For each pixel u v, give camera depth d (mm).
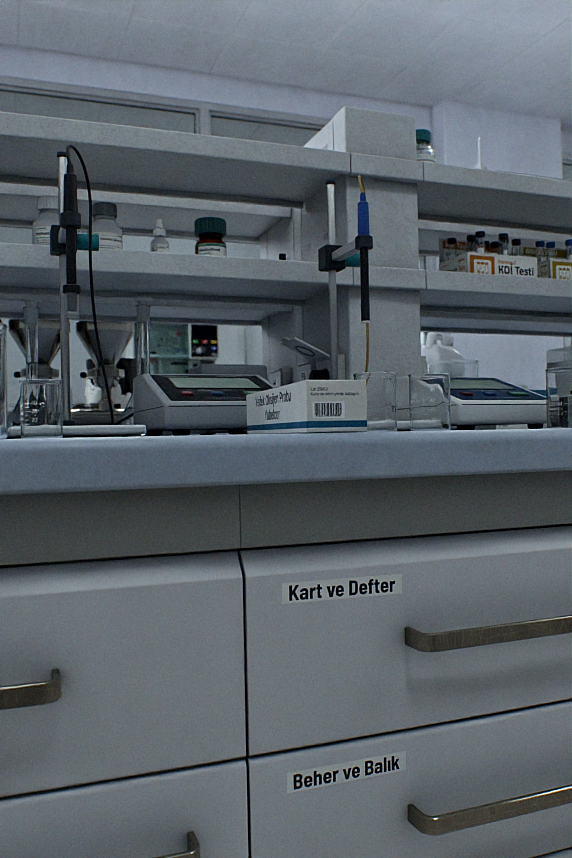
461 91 5358
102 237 1211
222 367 1290
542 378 5751
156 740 618
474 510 737
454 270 1463
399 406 1186
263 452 617
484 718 732
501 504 748
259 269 1226
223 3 4198
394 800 694
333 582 675
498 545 743
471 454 686
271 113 5187
